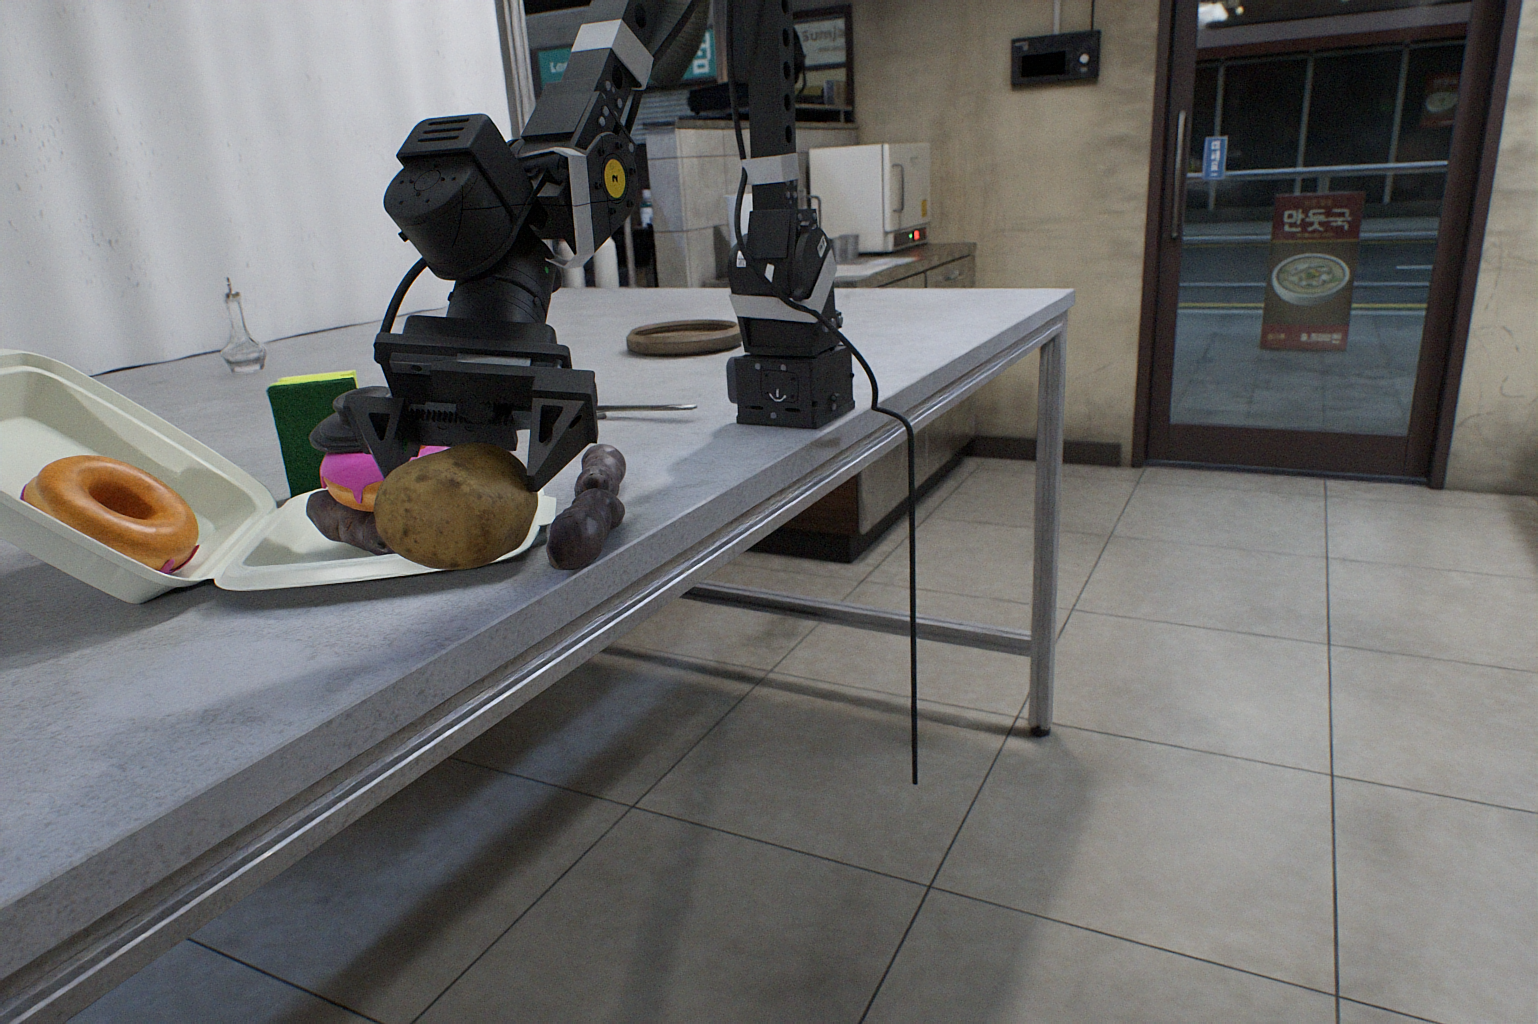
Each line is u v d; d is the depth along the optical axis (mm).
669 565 781
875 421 1090
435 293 2161
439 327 570
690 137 2920
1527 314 3201
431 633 590
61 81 1513
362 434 574
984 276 3928
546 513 749
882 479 3160
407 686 546
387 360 569
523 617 623
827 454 990
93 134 1550
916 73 3810
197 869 461
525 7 4882
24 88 1465
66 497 635
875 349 1394
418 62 2082
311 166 1886
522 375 551
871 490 3084
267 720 503
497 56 2256
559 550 648
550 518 738
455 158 573
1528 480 3336
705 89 3799
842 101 3874
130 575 633
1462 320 3278
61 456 738
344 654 570
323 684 537
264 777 475
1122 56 3486
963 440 3917
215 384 1435
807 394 982
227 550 711
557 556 648
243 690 536
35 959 395
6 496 594
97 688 548
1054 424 1924
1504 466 3354
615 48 685
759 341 1010
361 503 679
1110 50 3497
